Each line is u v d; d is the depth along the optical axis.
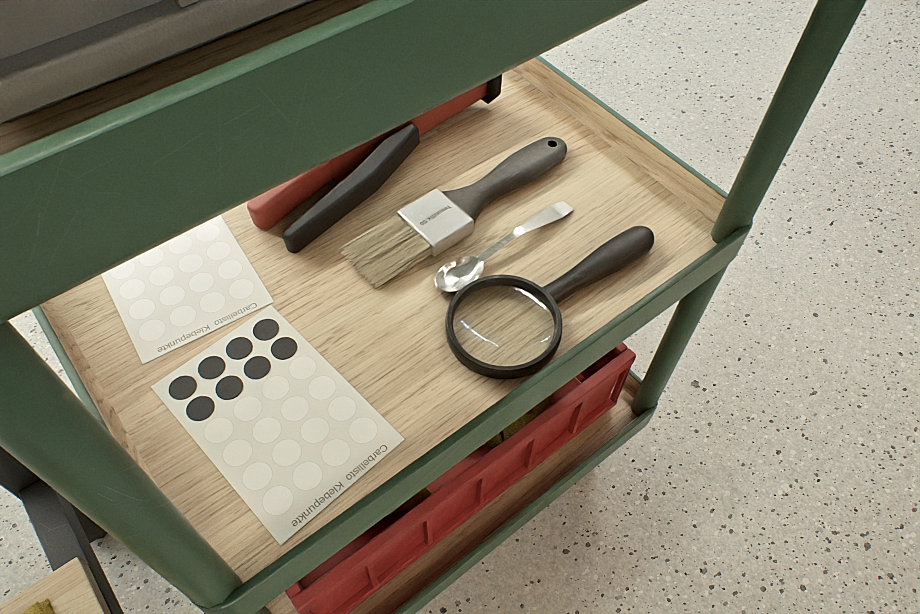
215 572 0.363
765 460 0.952
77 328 0.519
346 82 0.194
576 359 0.489
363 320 0.526
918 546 0.890
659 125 1.333
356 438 0.471
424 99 0.218
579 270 0.536
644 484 0.931
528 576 0.863
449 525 0.724
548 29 0.233
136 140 0.165
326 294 0.539
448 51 0.211
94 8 0.182
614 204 0.596
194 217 0.191
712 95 1.384
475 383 0.497
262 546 0.431
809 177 1.258
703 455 0.955
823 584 0.862
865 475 0.942
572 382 0.831
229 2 0.195
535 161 0.602
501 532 0.717
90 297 0.535
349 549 0.718
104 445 0.246
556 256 0.563
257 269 0.552
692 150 1.295
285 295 0.538
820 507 0.917
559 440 0.778
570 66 1.431
